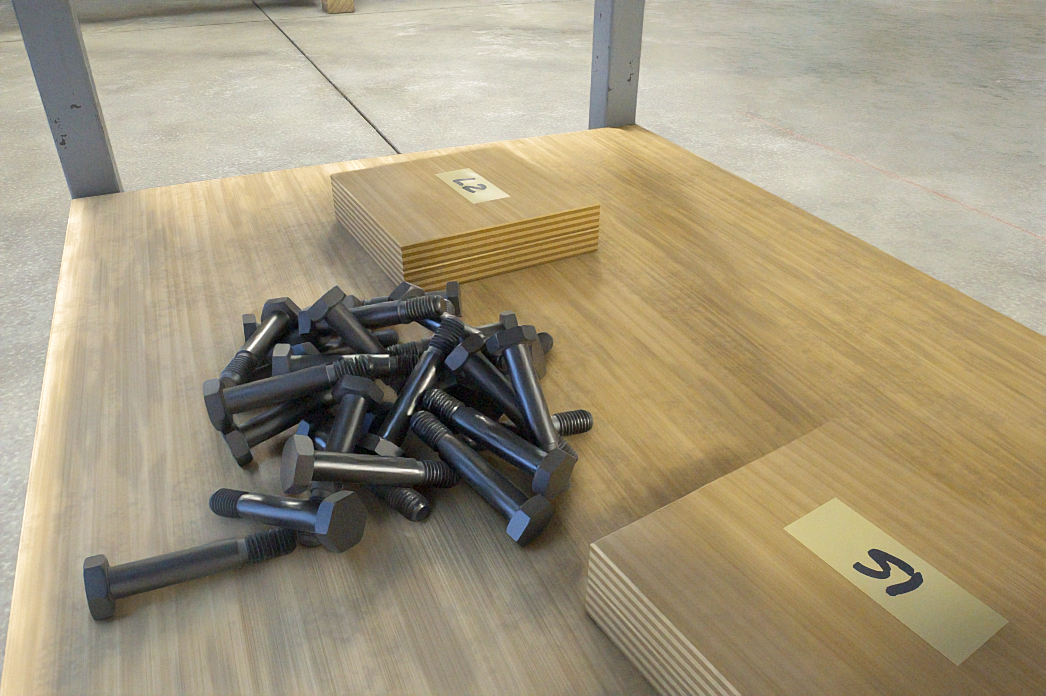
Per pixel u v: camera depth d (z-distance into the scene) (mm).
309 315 383
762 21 2630
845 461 313
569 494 351
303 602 298
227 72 1927
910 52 2219
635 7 787
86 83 620
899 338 469
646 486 356
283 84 1818
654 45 2242
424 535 329
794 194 1226
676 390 421
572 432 383
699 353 453
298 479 300
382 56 2087
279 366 365
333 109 1631
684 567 265
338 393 355
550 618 293
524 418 352
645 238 591
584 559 318
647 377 431
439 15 2668
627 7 783
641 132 826
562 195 562
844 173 1314
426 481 337
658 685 263
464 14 2688
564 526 334
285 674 271
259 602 298
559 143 790
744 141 1460
